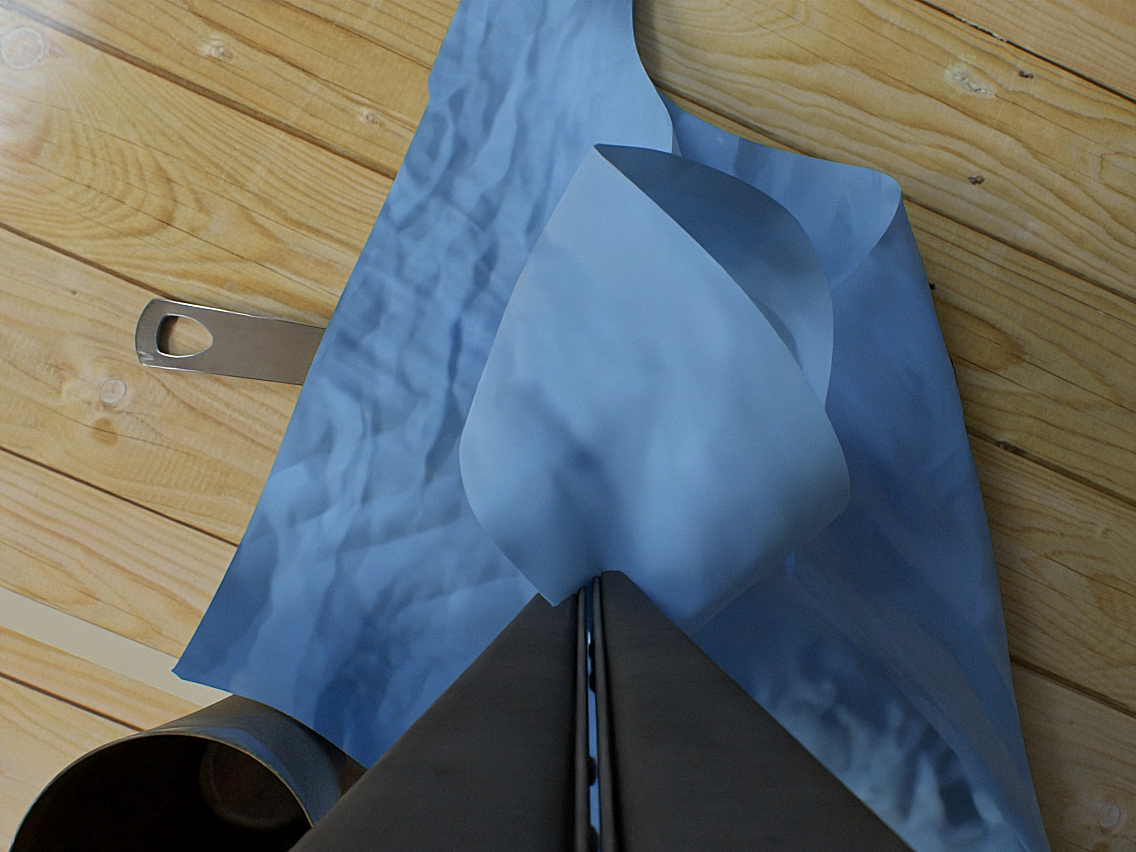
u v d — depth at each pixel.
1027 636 0.355
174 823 0.303
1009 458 0.357
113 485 0.332
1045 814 0.353
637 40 0.352
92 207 0.336
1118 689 0.357
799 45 0.357
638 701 0.094
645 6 0.353
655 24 0.353
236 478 0.336
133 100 0.338
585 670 0.105
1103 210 0.363
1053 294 0.361
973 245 0.359
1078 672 0.356
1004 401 0.357
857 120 0.357
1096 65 0.365
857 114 0.357
